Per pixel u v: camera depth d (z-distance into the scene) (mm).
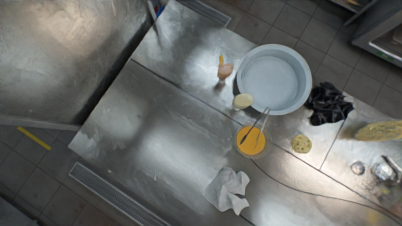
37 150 1860
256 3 2050
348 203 979
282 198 990
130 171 1030
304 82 1028
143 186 1016
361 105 1056
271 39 1981
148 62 1125
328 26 1989
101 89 1108
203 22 1157
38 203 1782
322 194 989
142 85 1104
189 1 2072
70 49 779
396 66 1905
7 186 1813
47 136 1879
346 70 1910
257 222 975
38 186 1806
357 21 1989
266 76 1090
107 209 1759
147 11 1096
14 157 1855
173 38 1145
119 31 979
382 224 960
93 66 949
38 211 1771
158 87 1100
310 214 975
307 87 1007
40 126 821
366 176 997
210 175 1017
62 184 1804
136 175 1026
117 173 1030
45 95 792
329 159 1015
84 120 1124
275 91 1075
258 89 1080
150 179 1021
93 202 1772
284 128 1046
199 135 1051
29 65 667
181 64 1118
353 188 990
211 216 985
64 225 1747
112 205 1764
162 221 1732
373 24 1607
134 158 1040
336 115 1035
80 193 1787
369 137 947
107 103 1092
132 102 1090
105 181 1798
